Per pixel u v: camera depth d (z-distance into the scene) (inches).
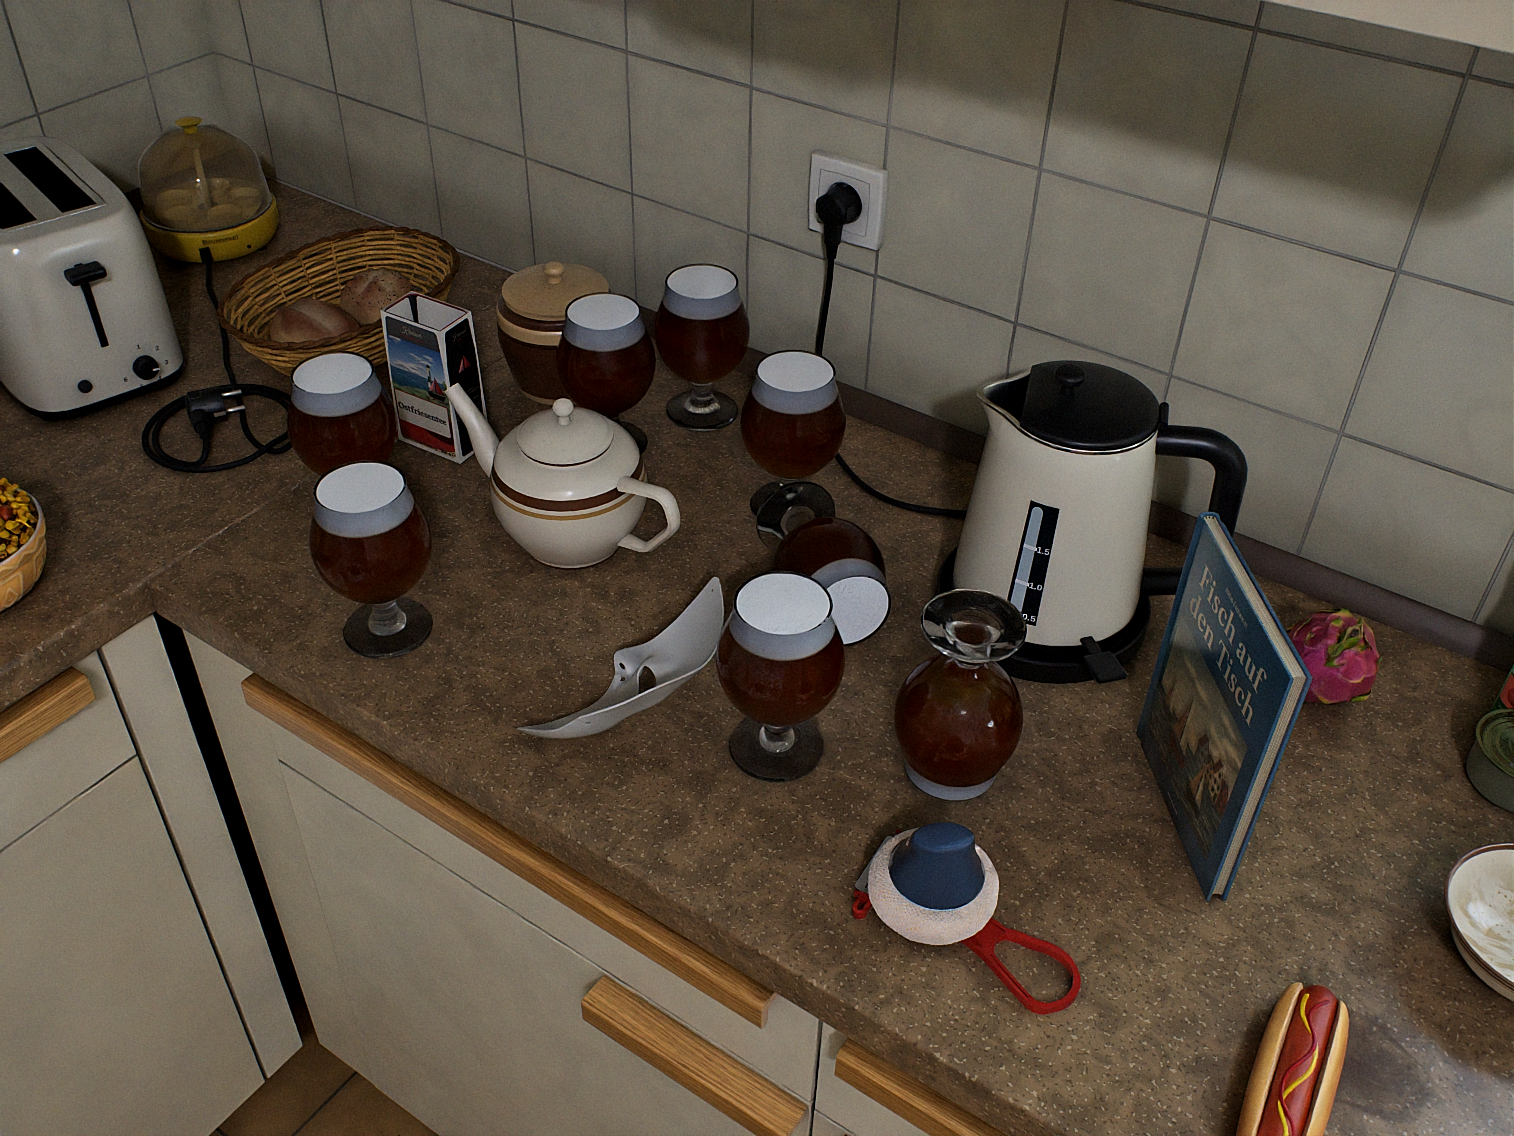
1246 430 47.61
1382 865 39.58
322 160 69.06
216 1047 62.49
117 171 67.62
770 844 39.73
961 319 51.98
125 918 54.54
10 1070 52.54
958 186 49.05
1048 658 44.93
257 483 52.23
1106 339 48.88
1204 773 38.18
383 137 65.48
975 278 50.67
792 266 55.32
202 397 54.24
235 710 51.74
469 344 51.28
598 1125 52.54
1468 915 37.62
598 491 46.12
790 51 50.10
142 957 56.20
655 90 54.61
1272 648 33.76
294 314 57.37
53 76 63.18
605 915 40.28
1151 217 45.51
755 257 56.18
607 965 44.73
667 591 47.99
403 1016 58.80
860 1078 36.73
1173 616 39.87
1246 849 39.92
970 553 44.92
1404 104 39.35
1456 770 42.39
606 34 54.54
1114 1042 35.16
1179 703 39.69
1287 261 43.67
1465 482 44.13
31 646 45.33
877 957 36.93
